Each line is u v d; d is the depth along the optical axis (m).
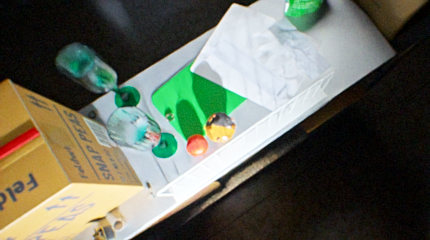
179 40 1.780
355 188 1.597
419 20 0.681
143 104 0.660
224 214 1.569
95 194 0.459
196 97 0.659
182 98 0.659
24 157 0.372
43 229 0.444
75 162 0.414
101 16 1.814
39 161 0.371
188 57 0.684
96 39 1.781
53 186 0.364
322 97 0.660
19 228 0.386
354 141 1.651
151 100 0.662
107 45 1.773
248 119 0.653
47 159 0.371
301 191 1.594
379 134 1.659
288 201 1.583
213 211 1.572
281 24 0.699
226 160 0.631
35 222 0.402
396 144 1.648
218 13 1.818
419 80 1.727
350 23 0.702
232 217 1.566
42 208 0.377
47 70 1.739
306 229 1.553
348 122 1.674
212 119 0.588
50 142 0.388
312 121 1.117
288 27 0.698
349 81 0.672
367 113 1.685
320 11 0.709
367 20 0.704
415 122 1.674
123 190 0.538
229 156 0.633
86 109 0.658
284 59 0.677
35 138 0.376
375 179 1.607
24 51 1.764
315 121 1.112
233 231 1.551
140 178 0.626
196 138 0.594
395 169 1.619
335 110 1.114
